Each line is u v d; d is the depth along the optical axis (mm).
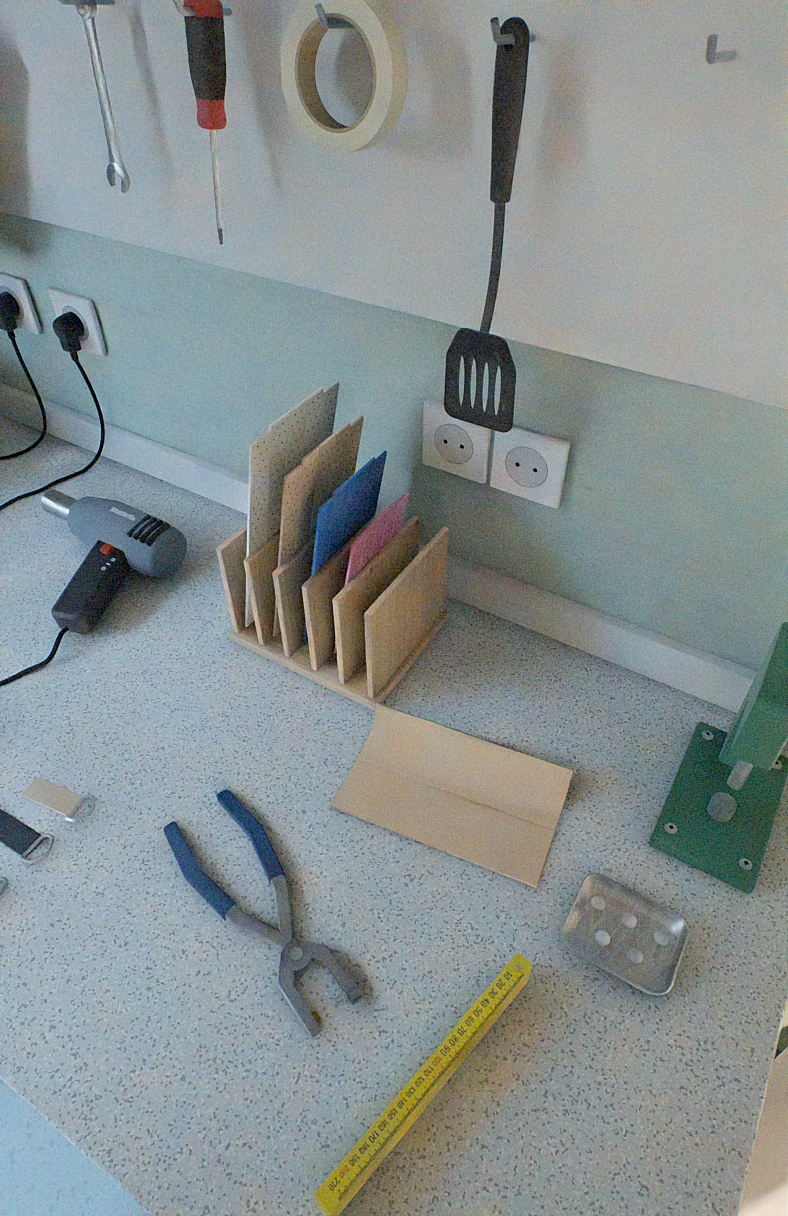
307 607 838
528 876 735
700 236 606
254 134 760
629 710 886
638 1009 656
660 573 841
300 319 894
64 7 788
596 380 744
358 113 692
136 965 683
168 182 854
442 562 911
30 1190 1251
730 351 646
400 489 975
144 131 829
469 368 736
